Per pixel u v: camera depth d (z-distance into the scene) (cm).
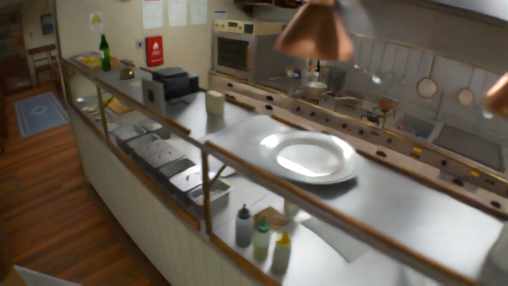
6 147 313.0
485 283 37.2
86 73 142.7
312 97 250.3
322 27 52.7
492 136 194.0
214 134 83.5
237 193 124.0
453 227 50.8
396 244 45.6
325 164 70.7
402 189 62.9
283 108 268.9
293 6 284.5
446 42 201.3
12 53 507.4
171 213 114.0
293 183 63.8
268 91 267.2
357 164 68.3
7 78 490.8
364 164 72.5
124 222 193.0
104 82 124.4
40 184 253.0
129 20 229.8
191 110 99.4
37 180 258.2
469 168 165.1
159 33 258.8
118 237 206.4
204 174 86.9
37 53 558.9
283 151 75.6
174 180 112.7
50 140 338.0
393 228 51.2
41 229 199.9
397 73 244.0
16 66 498.6
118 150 141.0
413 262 43.9
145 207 138.3
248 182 131.7
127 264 184.8
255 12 334.1
